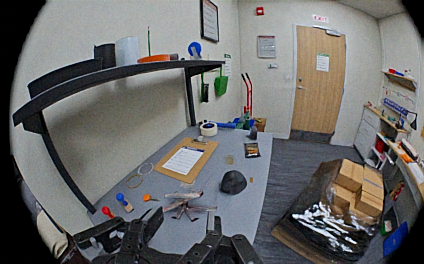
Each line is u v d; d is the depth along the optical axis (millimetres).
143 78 547
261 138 767
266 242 812
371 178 545
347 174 688
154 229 91
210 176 515
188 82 828
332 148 1910
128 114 498
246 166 560
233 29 1631
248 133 831
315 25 1364
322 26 1334
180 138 808
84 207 244
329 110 1837
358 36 1072
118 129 454
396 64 574
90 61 154
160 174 518
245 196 416
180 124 879
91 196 294
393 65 660
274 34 1731
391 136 860
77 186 241
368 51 1075
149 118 622
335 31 1249
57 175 162
